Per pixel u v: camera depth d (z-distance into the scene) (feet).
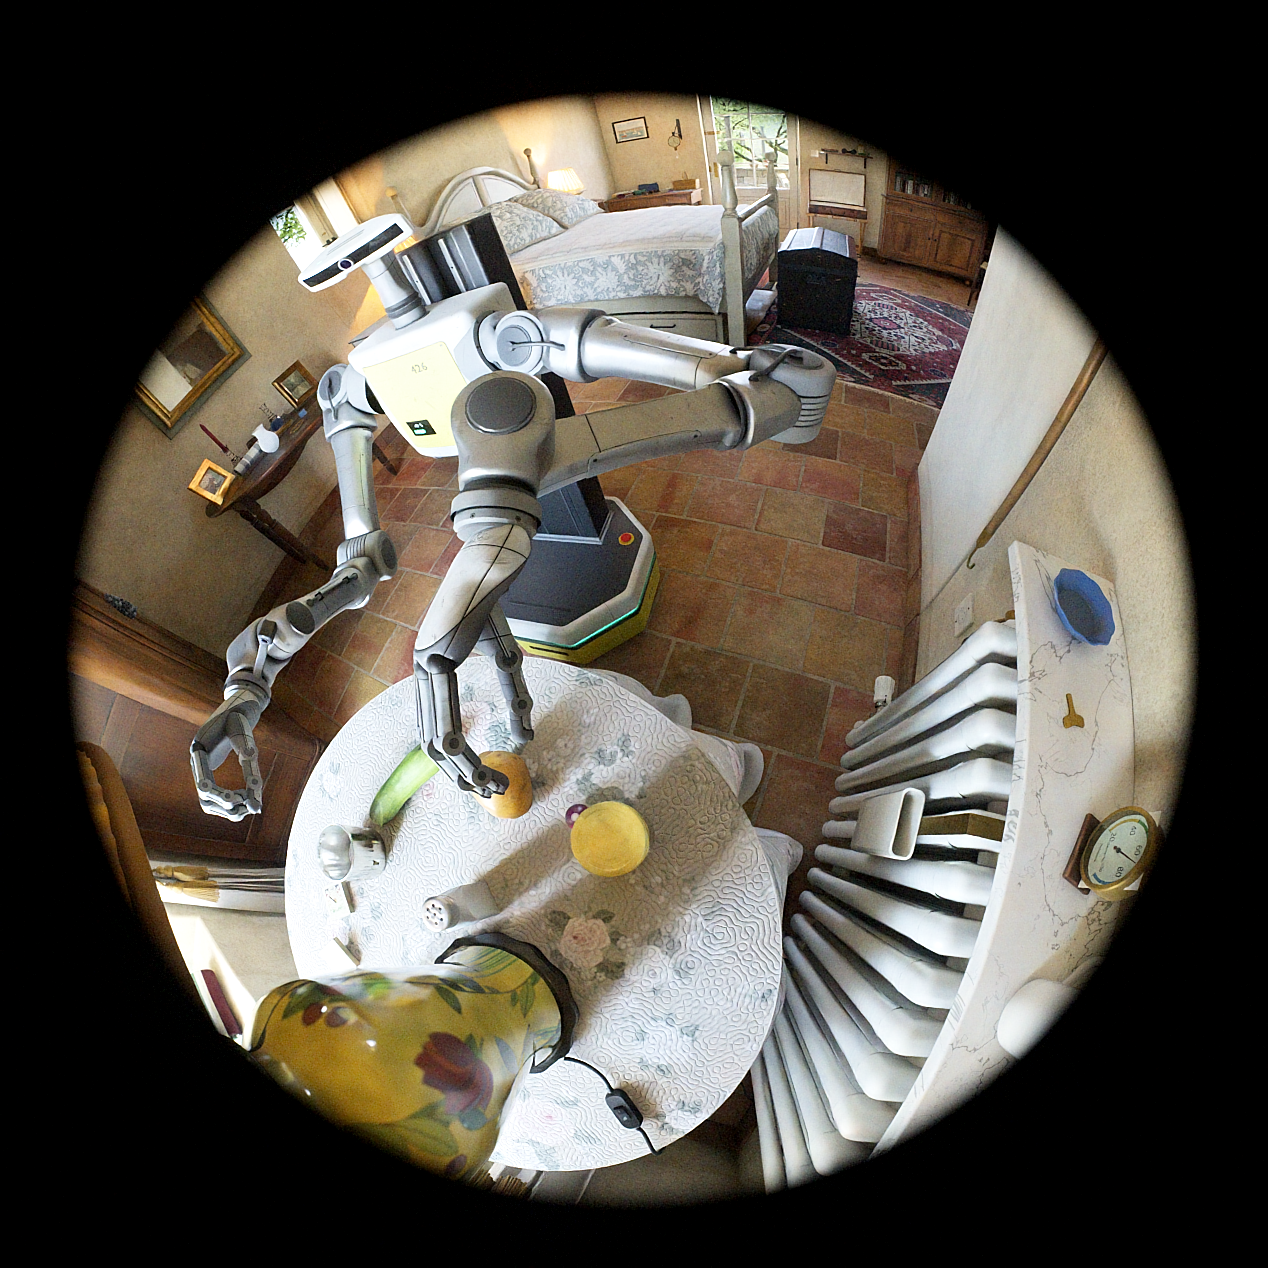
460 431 0.787
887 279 8.160
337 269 1.098
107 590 3.069
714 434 1.172
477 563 0.789
